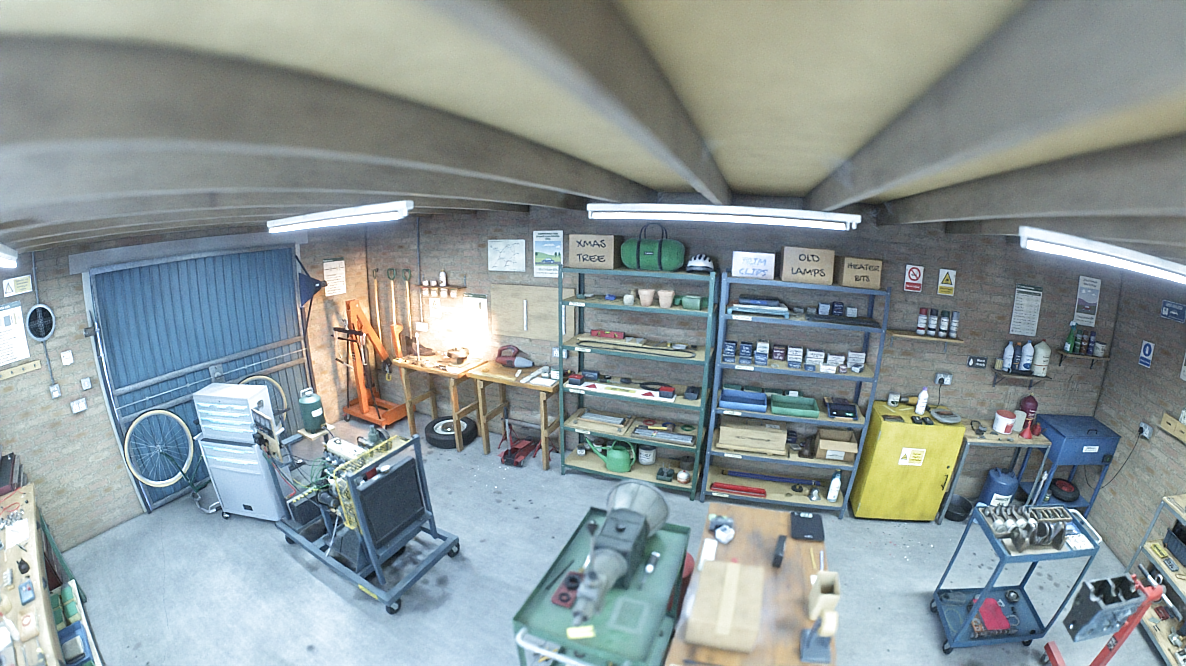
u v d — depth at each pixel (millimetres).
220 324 2869
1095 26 154
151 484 1949
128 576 1362
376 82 725
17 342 1010
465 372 3802
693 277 2921
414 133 910
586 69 427
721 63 691
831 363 2901
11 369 947
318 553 2059
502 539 2741
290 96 578
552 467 3763
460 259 4094
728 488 3182
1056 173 735
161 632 1148
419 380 4639
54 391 1311
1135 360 1710
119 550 1510
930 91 600
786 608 1325
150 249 2138
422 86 793
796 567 1545
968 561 2081
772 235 3074
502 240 3875
